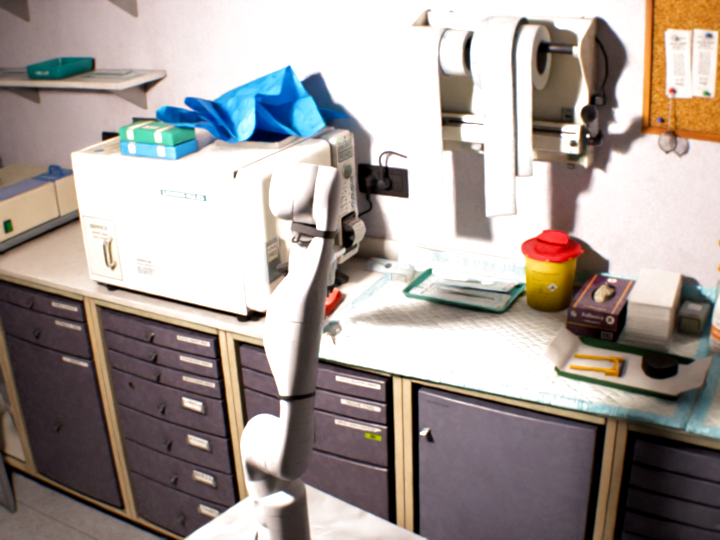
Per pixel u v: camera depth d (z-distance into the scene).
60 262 2.663
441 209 2.181
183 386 2.385
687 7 1.867
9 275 2.629
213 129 2.185
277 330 1.385
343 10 2.330
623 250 2.173
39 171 3.022
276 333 1.387
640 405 1.749
